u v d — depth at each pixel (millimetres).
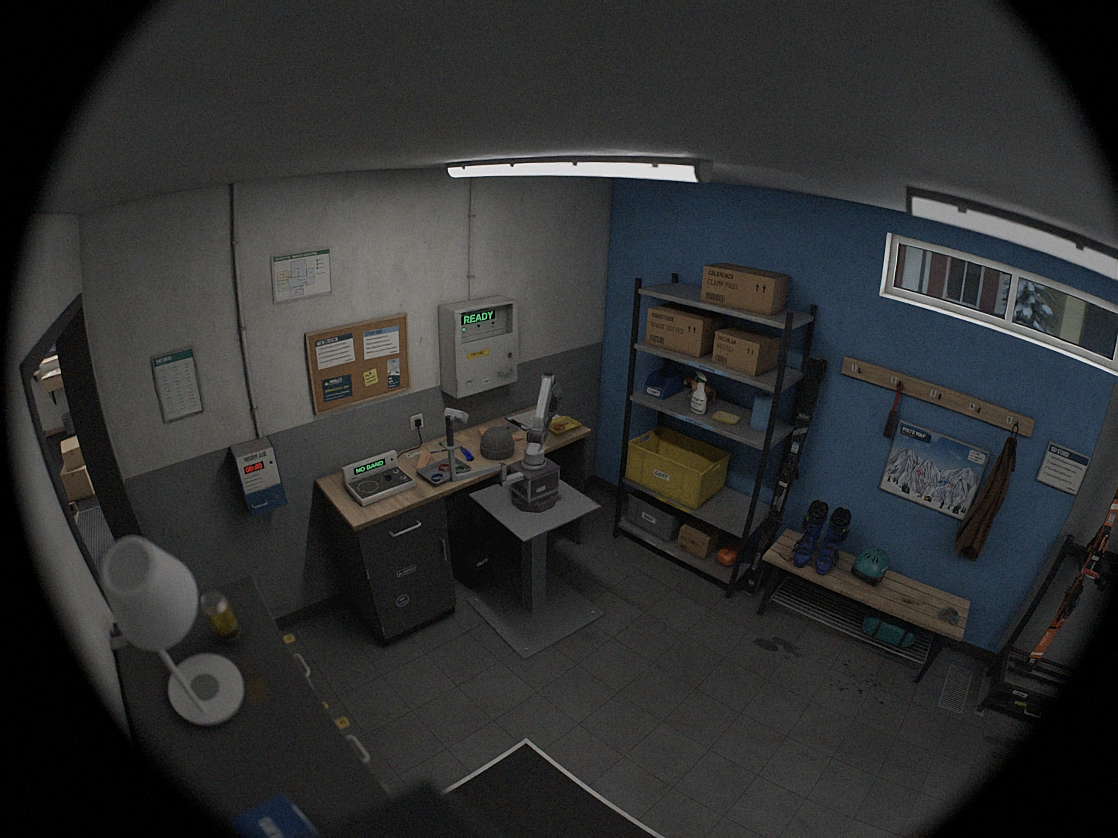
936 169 577
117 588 491
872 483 2724
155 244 1603
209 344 1936
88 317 1418
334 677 2283
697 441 3527
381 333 2612
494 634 2783
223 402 2054
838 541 2694
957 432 2289
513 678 2479
